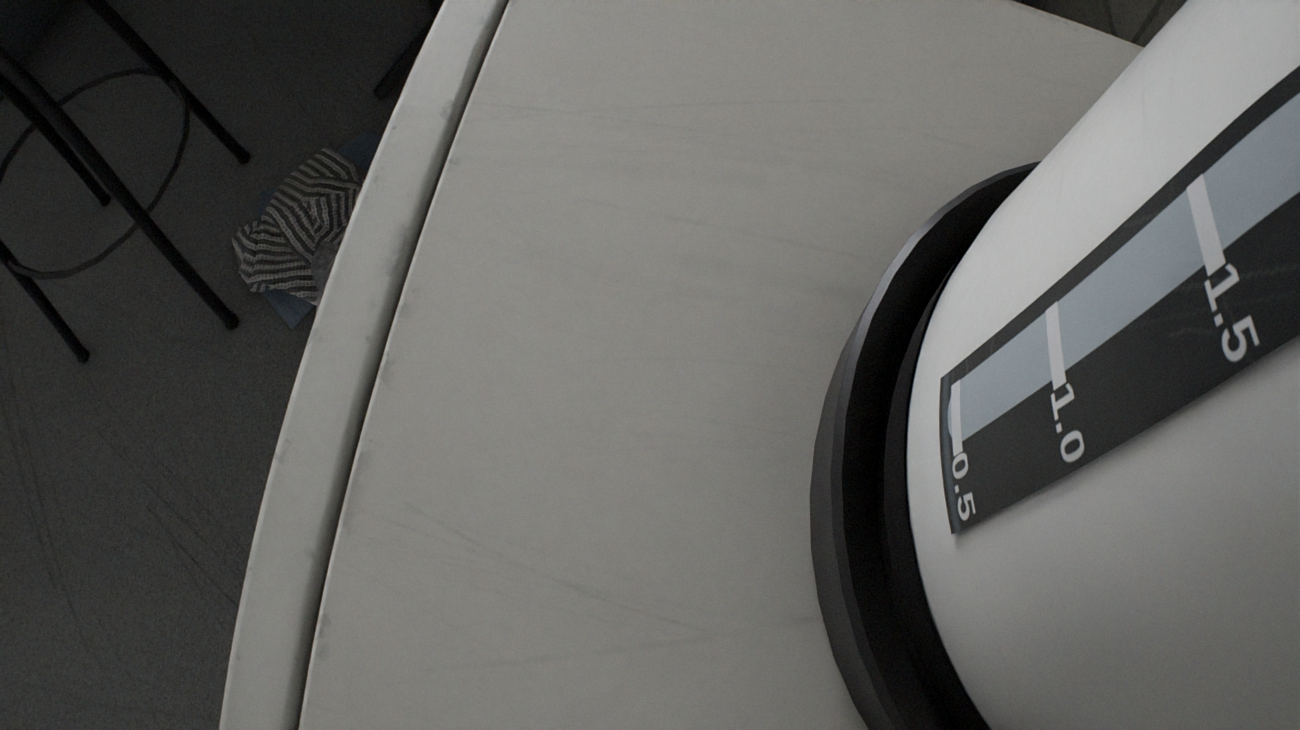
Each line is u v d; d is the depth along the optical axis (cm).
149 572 98.6
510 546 17.9
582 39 23.1
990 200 19.1
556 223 20.8
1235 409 6.9
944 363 14.3
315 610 17.6
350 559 17.6
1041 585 10.8
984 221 19.2
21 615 94.4
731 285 20.3
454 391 19.1
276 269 112.1
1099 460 9.3
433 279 20.1
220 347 111.1
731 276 20.4
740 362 19.6
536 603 17.5
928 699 15.3
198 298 113.9
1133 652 9.1
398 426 18.8
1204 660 7.9
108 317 112.3
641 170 21.4
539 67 22.6
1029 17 24.6
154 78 130.5
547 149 21.6
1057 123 22.8
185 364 110.0
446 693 16.7
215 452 105.5
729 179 21.4
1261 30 6.6
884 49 23.4
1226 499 7.1
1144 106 9.0
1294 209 5.9
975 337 13.2
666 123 22.0
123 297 113.6
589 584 17.7
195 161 123.1
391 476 18.3
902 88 22.9
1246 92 6.7
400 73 125.9
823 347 19.8
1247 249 6.6
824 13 23.9
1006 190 19.2
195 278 101.0
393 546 17.8
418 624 17.2
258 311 113.4
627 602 17.6
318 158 120.0
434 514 18.1
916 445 15.0
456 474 18.4
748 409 19.2
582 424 18.9
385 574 17.5
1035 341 10.9
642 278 20.3
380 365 19.3
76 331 111.2
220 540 101.1
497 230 20.7
